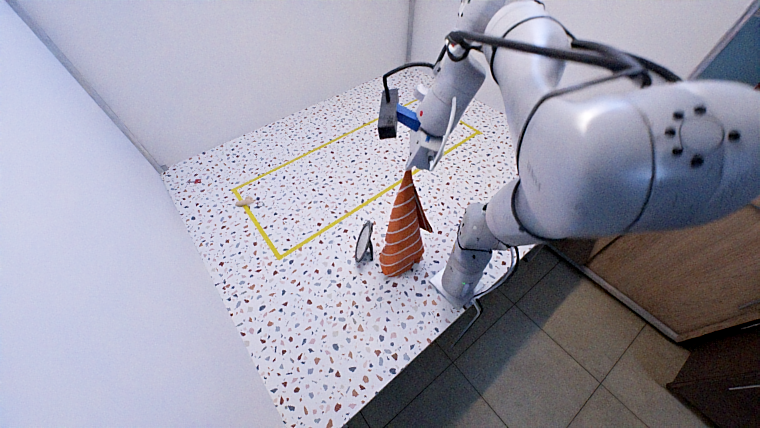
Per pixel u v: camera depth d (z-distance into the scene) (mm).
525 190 217
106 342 288
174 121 1087
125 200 596
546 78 218
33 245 279
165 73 979
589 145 151
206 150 1232
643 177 145
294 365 721
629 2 834
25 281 244
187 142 1163
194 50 989
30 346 213
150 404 292
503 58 278
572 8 943
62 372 224
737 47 962
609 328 1446
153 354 350
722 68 1010
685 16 767
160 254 589
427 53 1506
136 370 304
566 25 979
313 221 991
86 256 348
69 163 462
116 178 630
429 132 502
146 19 868
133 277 424
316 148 1225
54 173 399
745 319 1083
